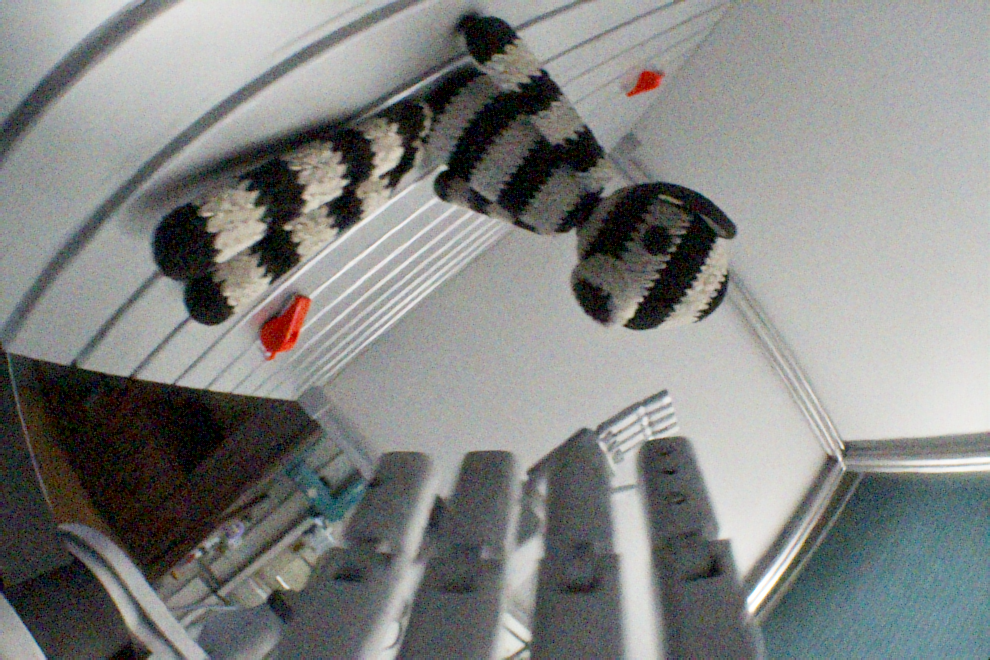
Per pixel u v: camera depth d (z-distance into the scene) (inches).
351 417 28.71
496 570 2.80
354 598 2.56
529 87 7.80
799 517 31.98
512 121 8.95
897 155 16.38
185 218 5.23
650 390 32.46
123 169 4.36
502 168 9.19
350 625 2.34
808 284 28.06
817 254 25.80
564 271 33.15
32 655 3.43
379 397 29.29
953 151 12.89
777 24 17.61
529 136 8.94
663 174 33.74
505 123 8.95
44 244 3.84
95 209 4.37
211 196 5.64
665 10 13.76
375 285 18.77
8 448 7.42
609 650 2.00
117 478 34.93
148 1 3.06
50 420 36.56
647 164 34.41
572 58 12.65
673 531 2.88
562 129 8.29
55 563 7.20
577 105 17.52
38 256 3.84
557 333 32.13
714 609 2.07
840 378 30.00
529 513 17.46
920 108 13.43
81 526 9.90
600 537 2.97
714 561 2.50
